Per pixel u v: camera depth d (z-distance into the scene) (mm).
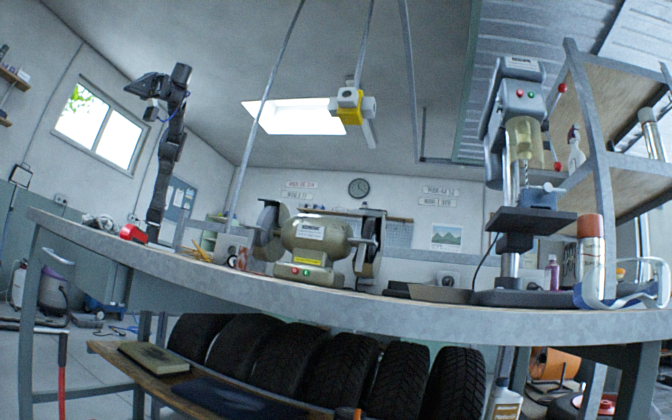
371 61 2192
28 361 537
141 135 3075
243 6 1753
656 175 588
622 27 796
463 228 3840
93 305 2164
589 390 442
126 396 1159
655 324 233
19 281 1476
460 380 972
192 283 401
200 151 4091
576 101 894
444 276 898
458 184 4035
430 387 1327
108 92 2441
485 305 515
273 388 1038
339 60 2237
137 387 1012
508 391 695
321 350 1320
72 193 2183
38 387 784
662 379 1529
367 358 1137
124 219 2874
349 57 2186
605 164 582
